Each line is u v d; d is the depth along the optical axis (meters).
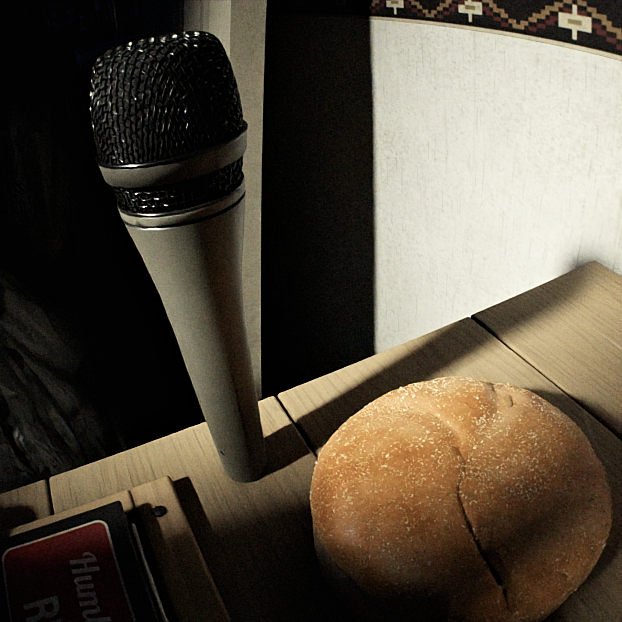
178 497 0.227
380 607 0.158
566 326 0.309
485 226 0.494
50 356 0.540
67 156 0.727
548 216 0.413
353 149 0.677
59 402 0.524
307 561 0.202
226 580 0.196
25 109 0.662
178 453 0.255
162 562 0.196
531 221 0.434
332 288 0.898
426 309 0.646
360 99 0.618
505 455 0.175
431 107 0.503
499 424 0.189
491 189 0.468
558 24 0.325
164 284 0.173
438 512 0.160
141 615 0.165
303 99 0.758
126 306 1.275
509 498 0.160
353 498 0.173
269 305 1.293
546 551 0.146
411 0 0.462
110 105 0.134
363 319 0.824
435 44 0.459
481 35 0.402
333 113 0.691
